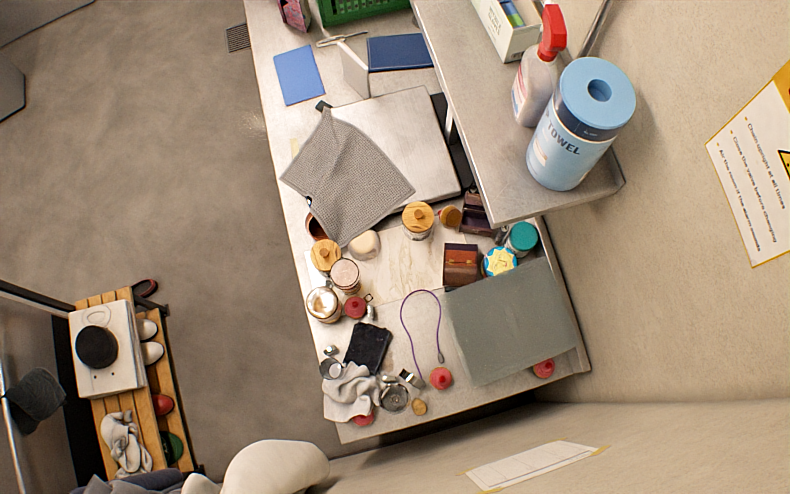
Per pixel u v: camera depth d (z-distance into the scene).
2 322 1.677
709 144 0.718
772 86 0.543
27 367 1.773
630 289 1.125
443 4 1.184
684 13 0.675
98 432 1.935
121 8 3.033
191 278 2.556
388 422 1.536
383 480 1.280
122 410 1.962
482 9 1.136
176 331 2.488
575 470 0.778
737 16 0.564
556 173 0.986
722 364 0.803
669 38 0.736
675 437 0.725
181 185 2.687
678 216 0.863
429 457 1.486
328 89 1.824
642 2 0.773
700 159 0.754
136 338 2.034
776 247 0.613
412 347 1.589
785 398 0.628
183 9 3.002
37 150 2.773
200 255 2.586
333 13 1.844
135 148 2.752
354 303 1.548
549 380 1.559
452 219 1.628
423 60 1.837
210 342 2.473
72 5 2.991
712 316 0.815
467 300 1.628
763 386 0.688
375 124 1.708
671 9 0.703
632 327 1.153
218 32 2.940
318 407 2.391
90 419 2.149
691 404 0.910
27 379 1.543
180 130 2.772
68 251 2.602
